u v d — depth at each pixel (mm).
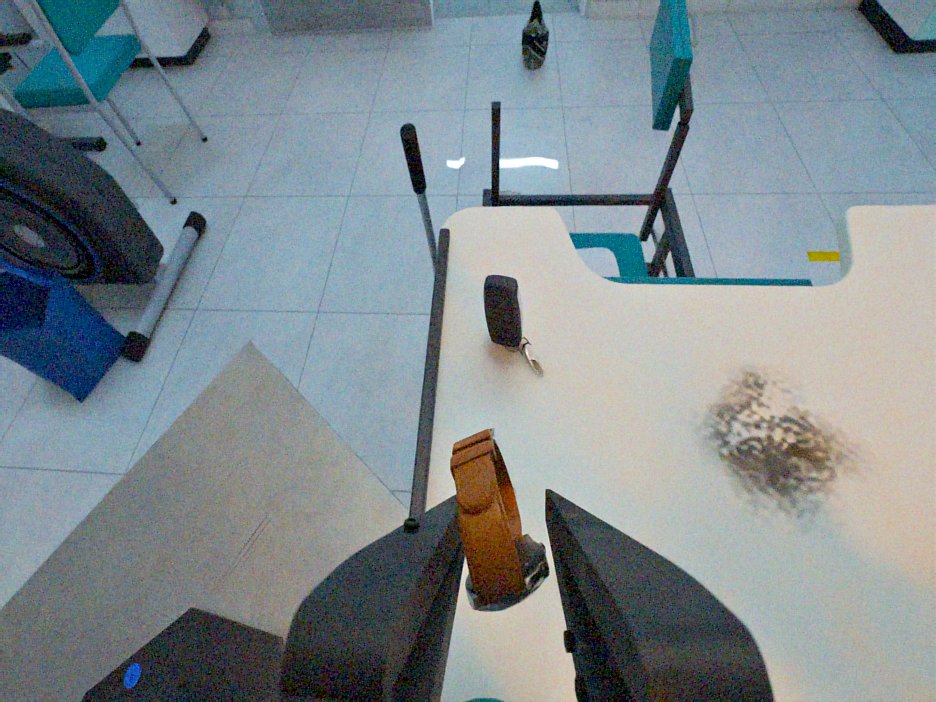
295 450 384
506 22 2705
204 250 1887
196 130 2350
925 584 258
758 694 57
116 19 2467
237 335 1647
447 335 369
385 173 2061
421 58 2561
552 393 336
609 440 314
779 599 259
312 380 1527
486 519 109
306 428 394
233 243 1896
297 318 1668
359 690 63
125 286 1814
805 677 240
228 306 1721
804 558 269
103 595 336
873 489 286
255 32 2856
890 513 278
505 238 420
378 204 1957
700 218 1780
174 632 312
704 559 272
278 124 2324
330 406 1472
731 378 331
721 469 299
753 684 57
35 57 2604
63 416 1525
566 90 2297
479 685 249
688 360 342
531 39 2278
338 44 2713
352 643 65
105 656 315
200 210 2020
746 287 372
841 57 2273
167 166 2207
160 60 2699
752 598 260
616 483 299
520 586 109
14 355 1368
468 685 249
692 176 1906
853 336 342
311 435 390
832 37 2372
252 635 308
